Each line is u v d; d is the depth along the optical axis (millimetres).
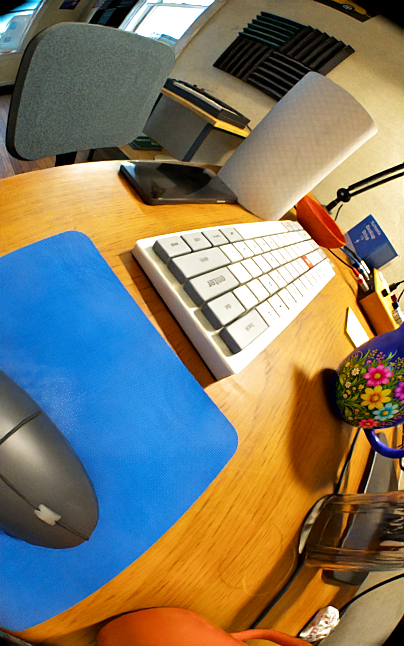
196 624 53
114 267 158
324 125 173
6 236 121
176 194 218
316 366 233
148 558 88
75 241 145
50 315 118
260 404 173
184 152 1261
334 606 101
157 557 91
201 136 768
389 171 436
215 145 1116
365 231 508
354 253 484
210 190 258
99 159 1336
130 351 136
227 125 726
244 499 133
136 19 615
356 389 184
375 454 224
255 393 175
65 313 124
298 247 272
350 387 192
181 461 122
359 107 132
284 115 191
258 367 187
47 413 98
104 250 159
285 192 270
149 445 118
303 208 337
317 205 389
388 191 683
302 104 167
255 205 296
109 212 176
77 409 107
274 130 211
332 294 340
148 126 1292
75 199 164
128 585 73
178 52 768
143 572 82
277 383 191
